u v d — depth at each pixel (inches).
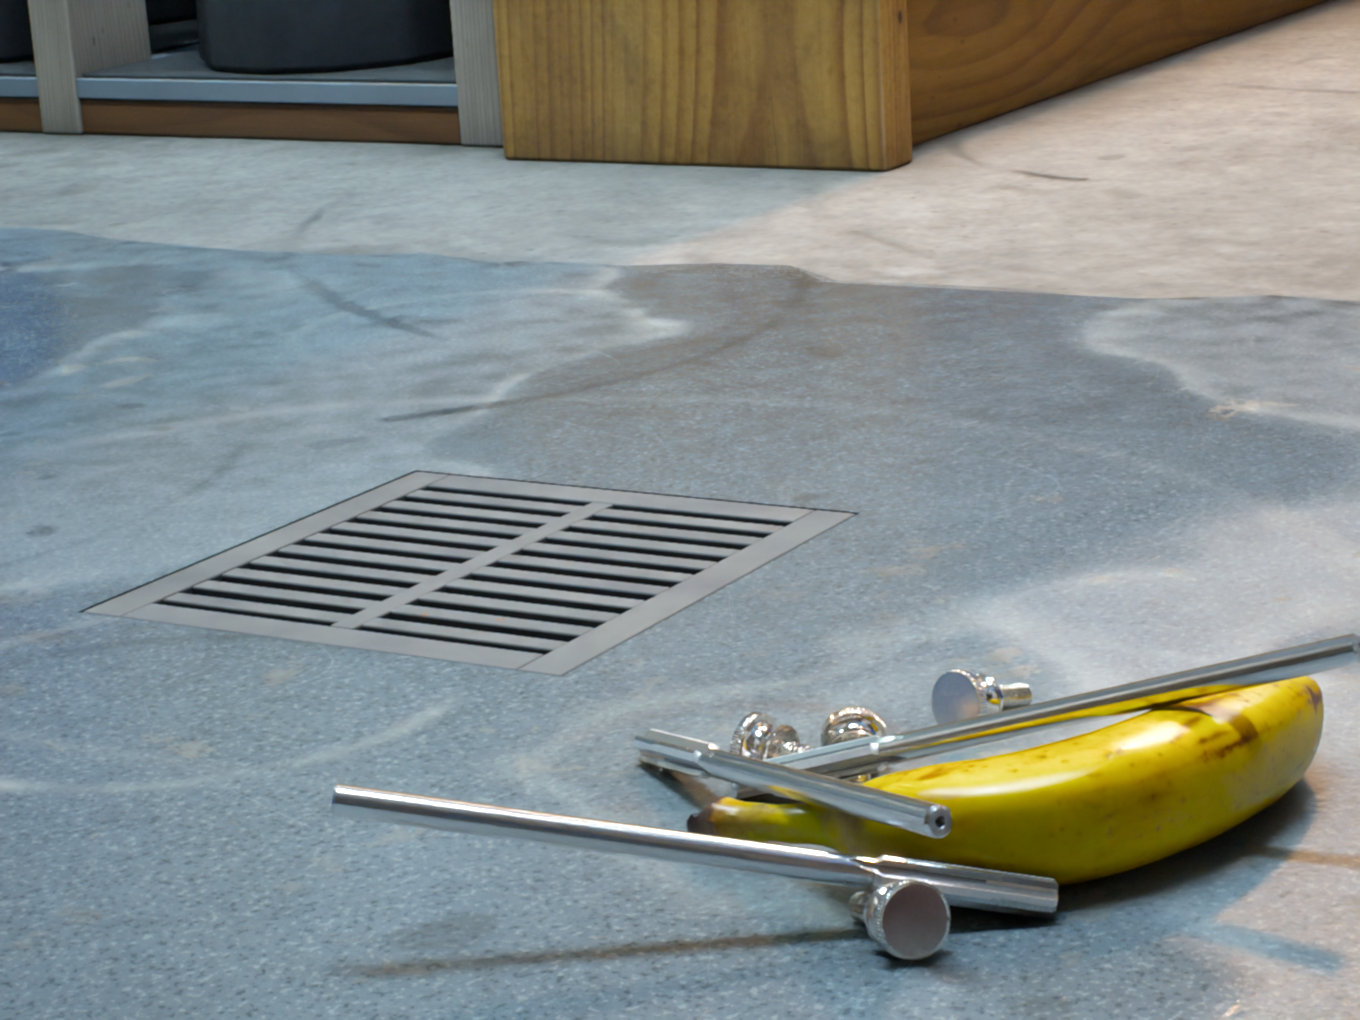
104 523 46.47
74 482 49.04
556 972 29.32
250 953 30.21
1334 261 60.56
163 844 33.25
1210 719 30.87
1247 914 29.64
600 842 29.43
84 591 42.96
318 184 78.02
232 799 34.47
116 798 34.74
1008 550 42.11
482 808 29.42
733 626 39.54
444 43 87.27
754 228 68.08
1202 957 28.74
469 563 43.13
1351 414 48.22
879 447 48.04
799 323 57.42
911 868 29.66
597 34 77.54
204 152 84.79
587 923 30.42
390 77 83.94
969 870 29.66
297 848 32.89
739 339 56.38
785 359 54.52
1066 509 43.93
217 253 68.52
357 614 41.08
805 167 75.44
